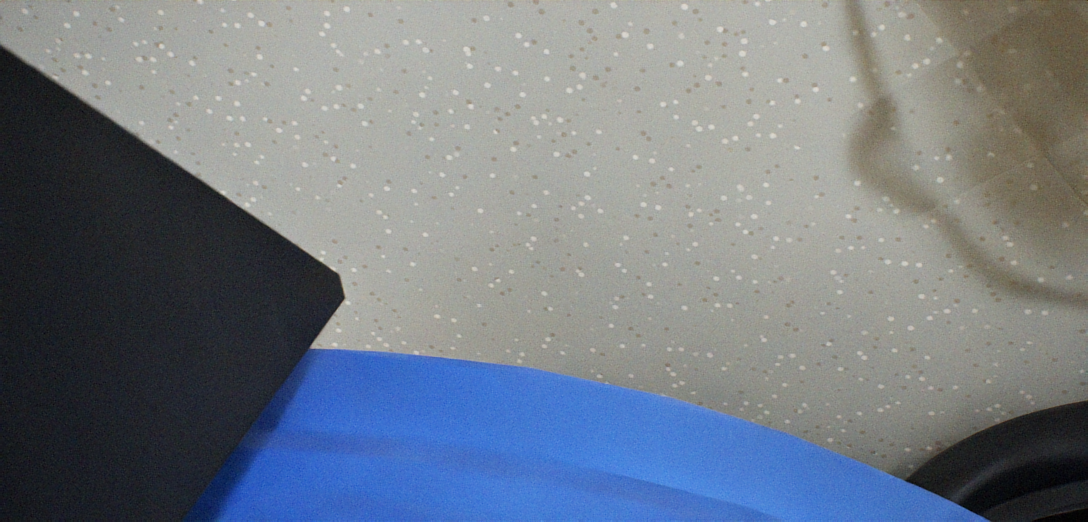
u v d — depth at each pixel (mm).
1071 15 196
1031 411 241
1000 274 225
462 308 252
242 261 67
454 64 220
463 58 219
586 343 251
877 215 223
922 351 238
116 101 238
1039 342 232
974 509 237
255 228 71
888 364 241
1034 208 216
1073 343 231
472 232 240
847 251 228
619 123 221
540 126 224
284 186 242
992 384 239
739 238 230
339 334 261
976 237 222
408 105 227
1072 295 225
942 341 236
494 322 252
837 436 253
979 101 207
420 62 221
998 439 236
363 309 256
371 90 226
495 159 230
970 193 217
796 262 231
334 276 90
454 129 228
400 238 244
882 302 233
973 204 218
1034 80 204
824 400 249
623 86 217
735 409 254
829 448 255
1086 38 198
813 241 228
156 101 236
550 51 216
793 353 243
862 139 215
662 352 249
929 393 243
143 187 54
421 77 223
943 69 205
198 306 58
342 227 245
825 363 243
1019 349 234
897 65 206
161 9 225
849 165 218
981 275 226
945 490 240
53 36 232
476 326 254
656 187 227
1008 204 216
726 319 242
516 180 232
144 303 51
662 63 213
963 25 201
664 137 221
